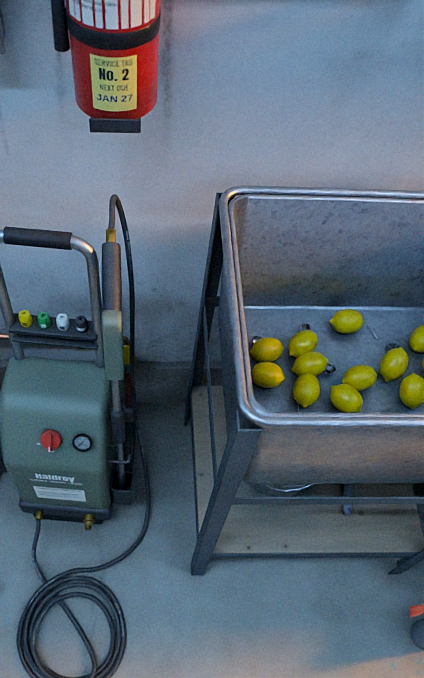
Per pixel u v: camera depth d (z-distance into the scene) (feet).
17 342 4.136
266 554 4.696
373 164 3.657
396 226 3.680
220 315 4.019
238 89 3.214
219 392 5.415
